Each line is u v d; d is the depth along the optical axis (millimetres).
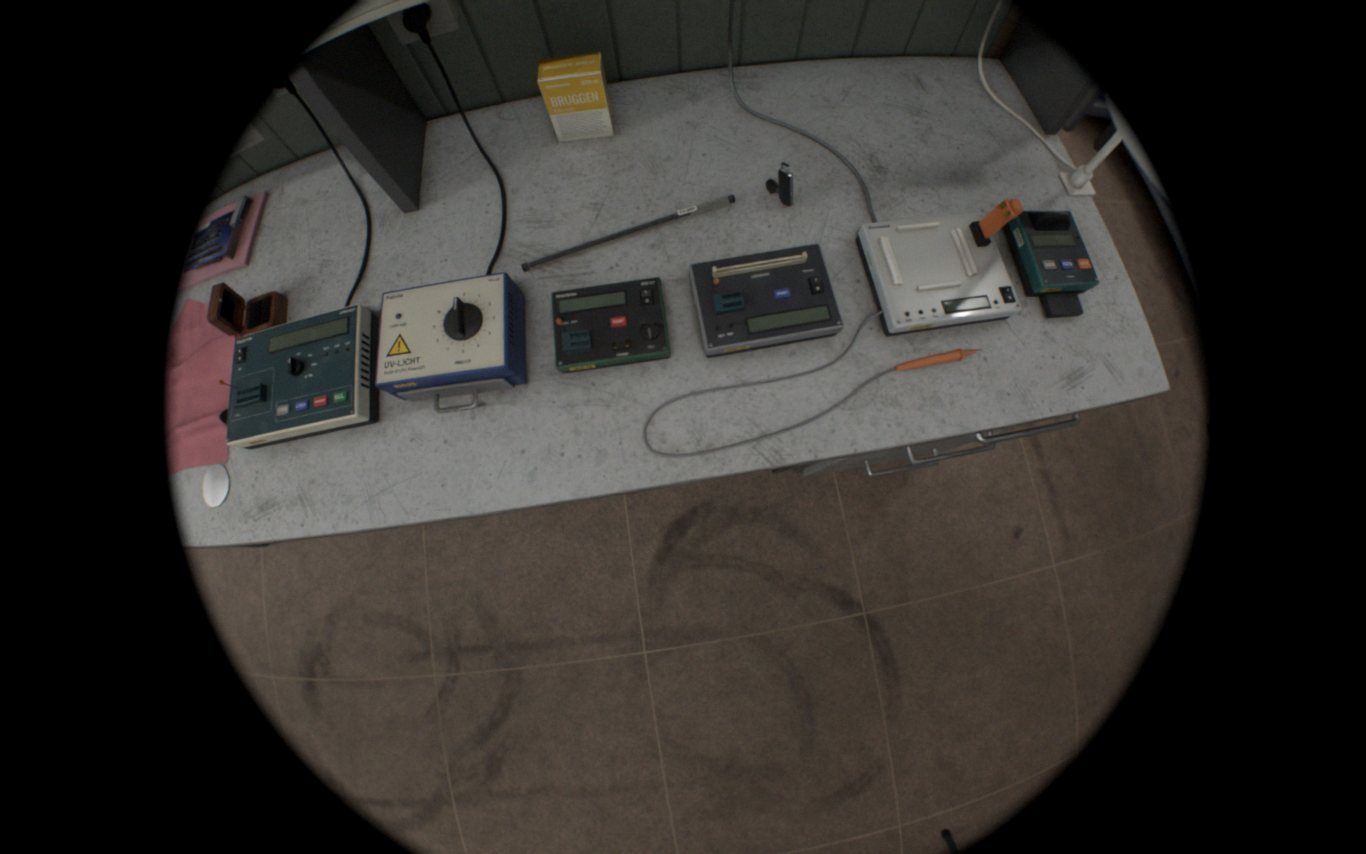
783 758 1099
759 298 550
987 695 1118
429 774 1095
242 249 628
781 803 1069
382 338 516
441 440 552
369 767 1094
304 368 529
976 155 645
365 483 540
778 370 565
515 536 1258
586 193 637
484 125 678
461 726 1131
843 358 567
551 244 617
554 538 1255
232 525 528
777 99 676
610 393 562
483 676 1165
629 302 559
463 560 1243
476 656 1178
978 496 1255
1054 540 1216
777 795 1075
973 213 575
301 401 515
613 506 1273
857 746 1101
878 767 1084
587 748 1115
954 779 1064
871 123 662
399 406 564
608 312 556
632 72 685
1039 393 550
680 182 638
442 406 563
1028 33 607
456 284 531
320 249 630
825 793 1072
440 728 1129
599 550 1244
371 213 643
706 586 1215
